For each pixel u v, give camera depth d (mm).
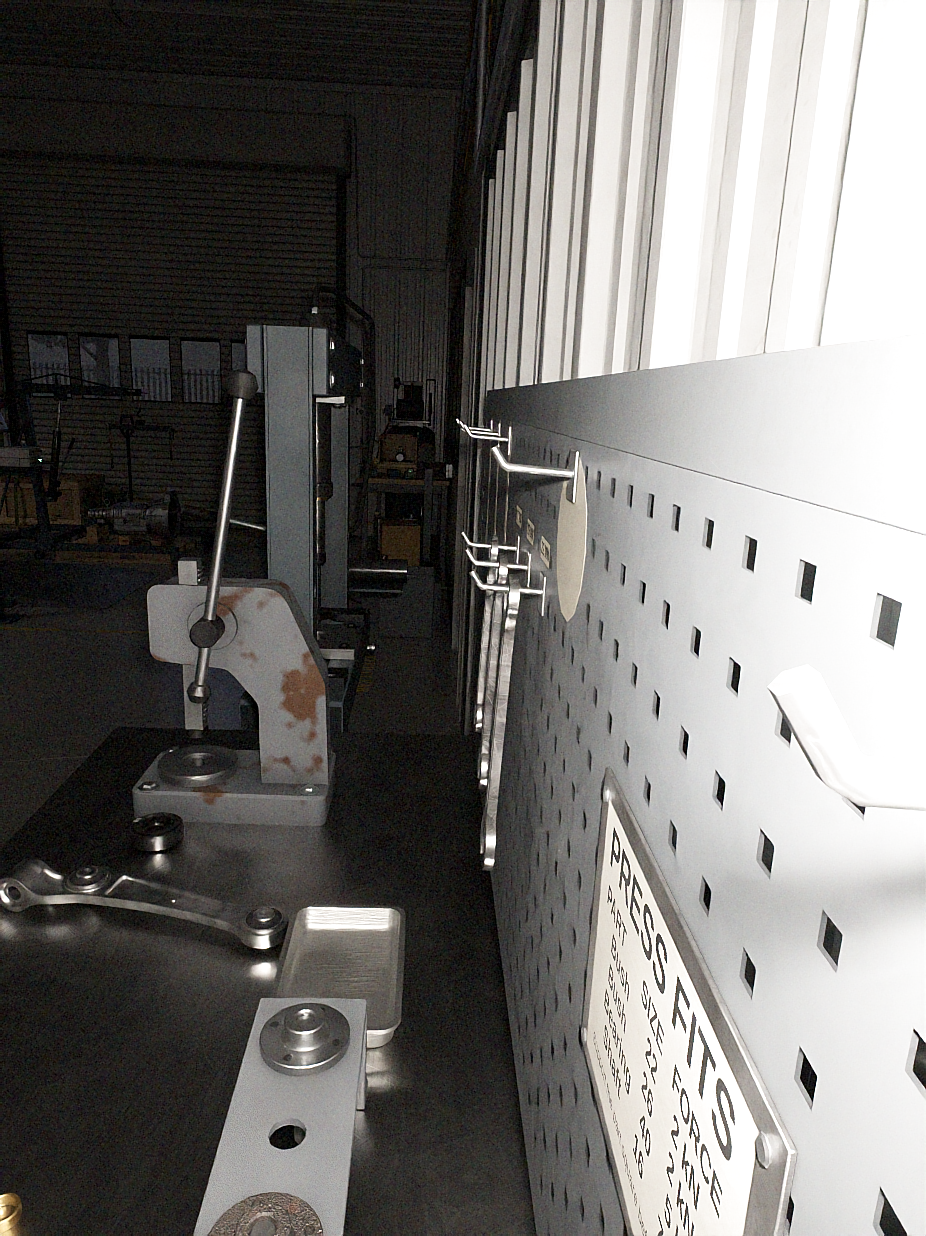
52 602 5768
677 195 496
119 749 1433
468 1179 670
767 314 394
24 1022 814
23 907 977
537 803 666
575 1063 482
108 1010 835
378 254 8766
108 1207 635
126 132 7970
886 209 258
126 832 1168
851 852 183
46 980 873
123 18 6543
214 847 1139
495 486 1171
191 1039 802
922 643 160
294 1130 675
